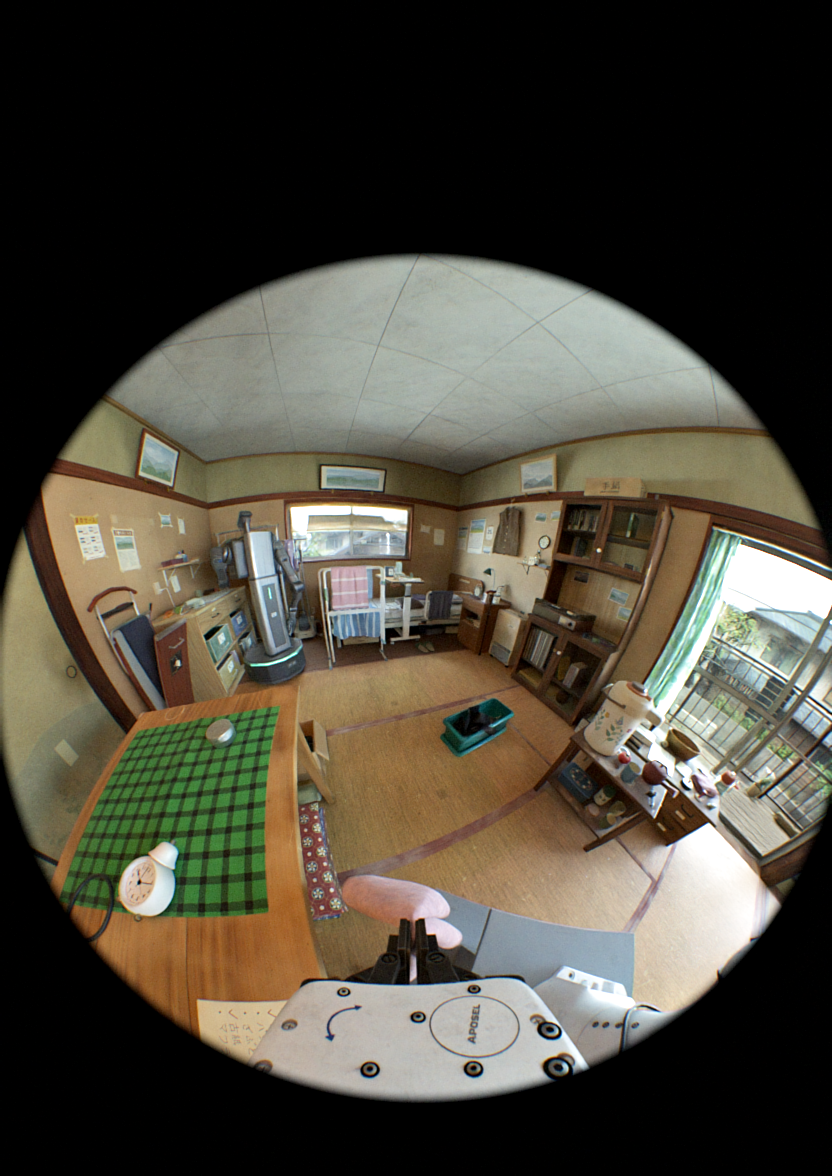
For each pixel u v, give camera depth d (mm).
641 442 597
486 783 1083
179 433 557
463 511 2649
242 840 227
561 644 1452
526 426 1027
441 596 2425
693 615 782
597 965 125
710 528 492
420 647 2468
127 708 651
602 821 678
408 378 670
